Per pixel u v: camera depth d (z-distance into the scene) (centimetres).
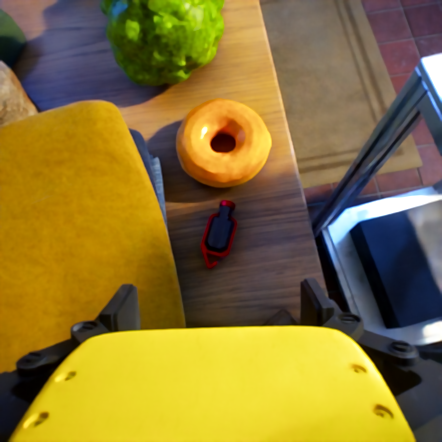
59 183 37.7
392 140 68.4
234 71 47.9
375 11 161.9
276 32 158.9
